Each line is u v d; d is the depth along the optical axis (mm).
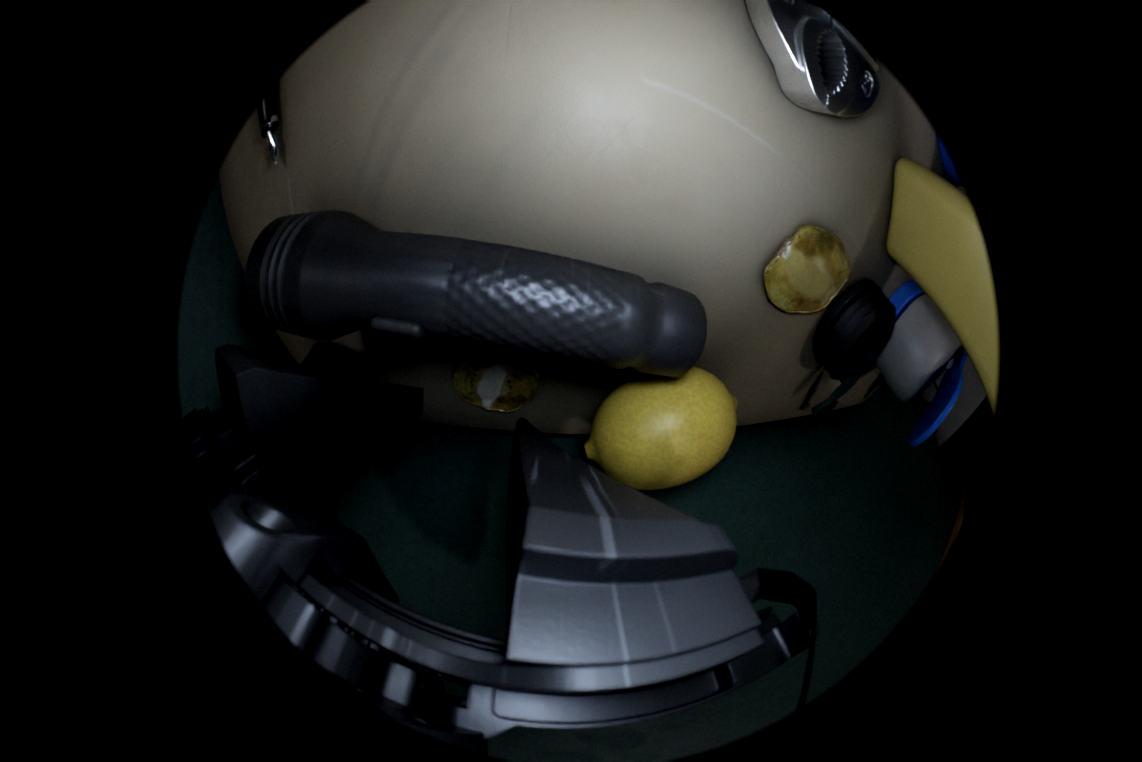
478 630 87
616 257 82
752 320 102
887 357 88
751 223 70
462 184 61
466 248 57
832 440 189
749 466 180
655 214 71
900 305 73
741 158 54
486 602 104
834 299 90
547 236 76
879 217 51
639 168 60
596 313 65
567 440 194
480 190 63
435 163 54
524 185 64
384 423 67
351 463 50
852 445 181
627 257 82
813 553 113
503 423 164
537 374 120
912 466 132
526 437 62
